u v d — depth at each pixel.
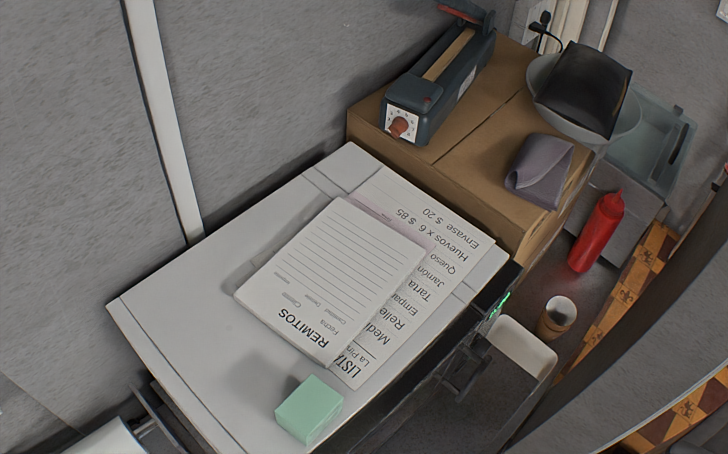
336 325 0.605
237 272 0.679
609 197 0.991
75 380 0.699
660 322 0.766
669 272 0.943
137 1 0.485
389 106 0.775
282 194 0.772
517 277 0.664
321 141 0.893
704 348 0.691
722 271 0.614
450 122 0.851
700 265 0.680
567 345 0.991
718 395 1.578
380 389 0.562
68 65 0.447
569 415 1.112
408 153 0.812
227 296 0.653
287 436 0.523
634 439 1.540
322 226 0.709
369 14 0.792
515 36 1.218
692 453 0.886
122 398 0.821
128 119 0.536
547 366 0.939
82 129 0.498
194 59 0.603
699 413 1.544
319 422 0.489
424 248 0.698
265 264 0.667
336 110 0.874
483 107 0.878
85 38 0.445
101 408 0.791
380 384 0.566
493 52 1.002
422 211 0.744
